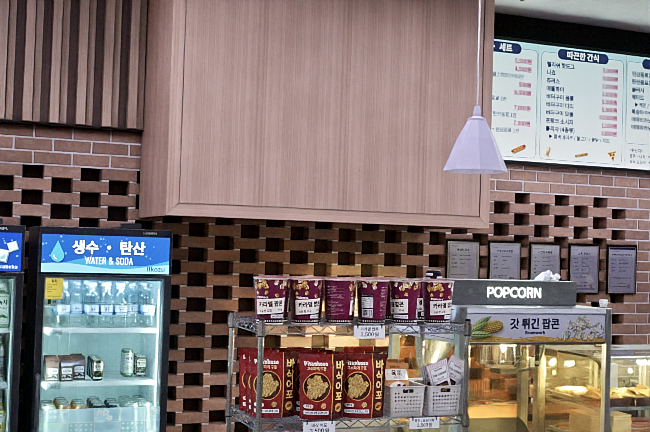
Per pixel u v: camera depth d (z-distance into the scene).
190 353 5.413
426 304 3.368
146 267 4.645
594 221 6.406
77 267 4.529
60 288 4.501
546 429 4.199
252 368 3.203
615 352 4.064
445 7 5.142
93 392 5.044
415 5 5.078
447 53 5.141
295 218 4.813
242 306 5.527
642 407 3.936
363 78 4.963
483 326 3.535
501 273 6.023
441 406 3.367
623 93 6.323
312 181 4.852
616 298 6.440
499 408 4.222
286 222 5.535
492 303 3.716
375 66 4.989
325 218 4.870
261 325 3.071
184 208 4.612
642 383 4.432
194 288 5.336
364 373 3.242
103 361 5.066
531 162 6.050
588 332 3.700
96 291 4.673
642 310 6.420
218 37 4.691
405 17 5.056
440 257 5.952
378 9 5.001
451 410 3.348
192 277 5.426
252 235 5.556
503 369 3.568
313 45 4.868
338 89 4.912
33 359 4.477
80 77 5.058
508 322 3.574
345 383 3.238
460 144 3.829
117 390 5.089
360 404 3.227
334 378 3.192
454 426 3.501
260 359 3.071
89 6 5.114
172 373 5.350
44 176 5.061
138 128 5.190
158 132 4.821
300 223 5.566
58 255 4.499
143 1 5.213
